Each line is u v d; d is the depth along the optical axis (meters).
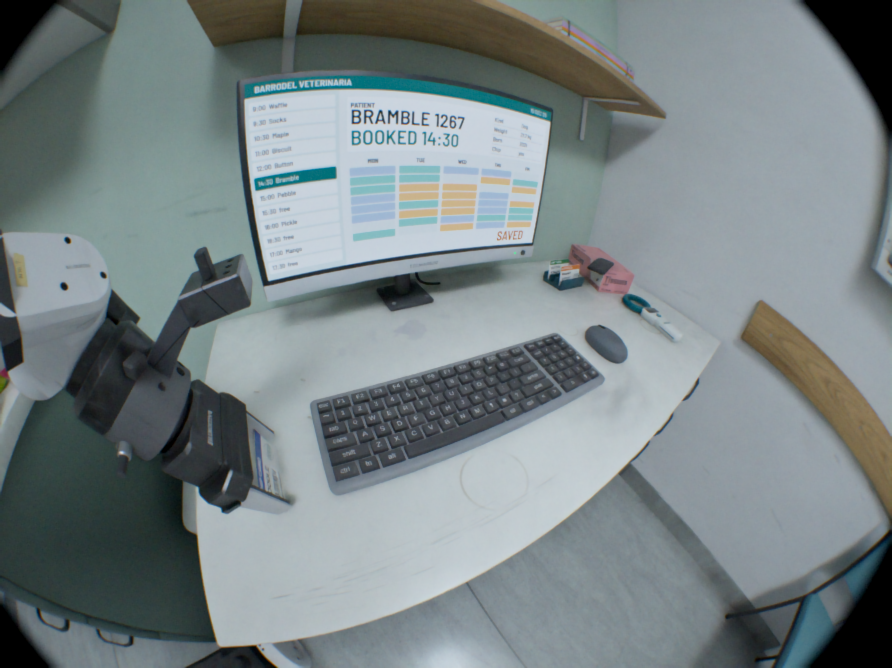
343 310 0.572
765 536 0.321
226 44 0.221
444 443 0.314
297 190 0.327
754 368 0.459
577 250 0.817
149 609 0.193
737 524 0.449
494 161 0.427
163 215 0.349
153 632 0.154
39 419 0.150
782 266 0.331
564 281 0.680
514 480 0.294
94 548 0.162
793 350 0.325
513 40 0.315
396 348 0.480
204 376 0.570
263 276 0.373
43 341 0.053
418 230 0.448
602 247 0.897
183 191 0.349
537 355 0.443
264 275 0.372
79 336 0.082
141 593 0.206
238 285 0.137
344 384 0.407
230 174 0.382
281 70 0.304
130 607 0.150
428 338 0.507
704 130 0.400
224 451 0.179
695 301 0.622
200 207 0.385
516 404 0.364
